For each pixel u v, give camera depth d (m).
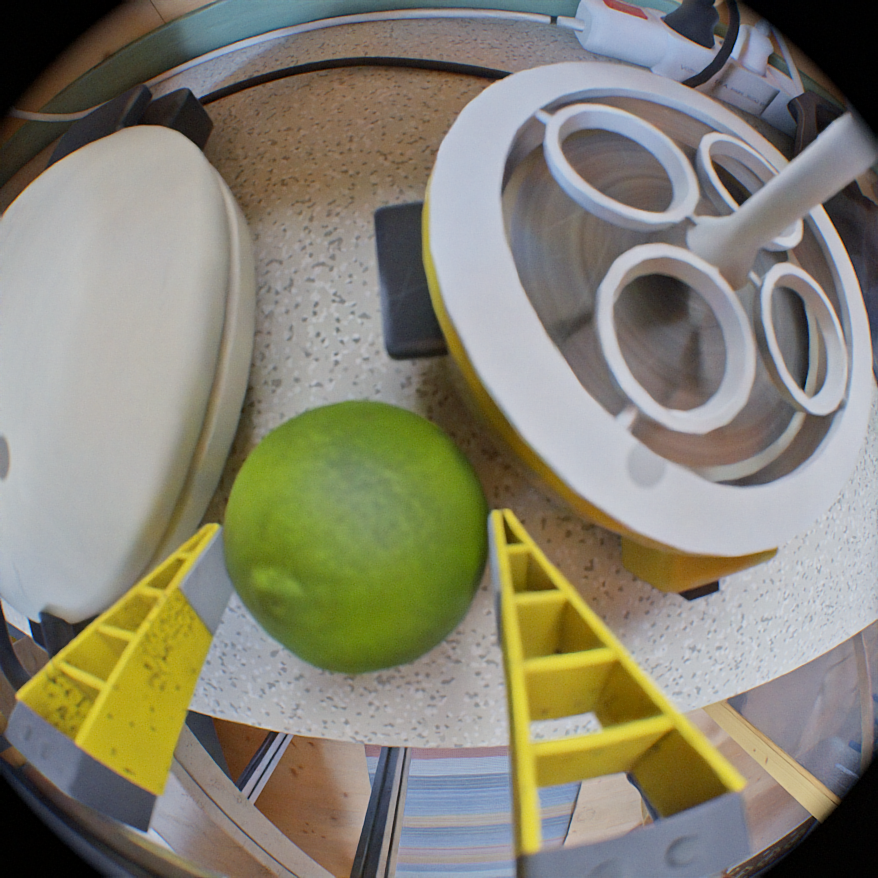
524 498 0.144
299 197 0.152
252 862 0.177
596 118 0.082
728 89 0.135
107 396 0.076
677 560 0.097
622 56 0.145
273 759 0.666
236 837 0.183
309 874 0.206
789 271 0.076
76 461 0.073
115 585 0.087
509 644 0.059
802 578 0.137
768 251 0.099
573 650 0.067
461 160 0.082
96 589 0.083
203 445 0.102
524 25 0.154
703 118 0.083
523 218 0.102
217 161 0.155
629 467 0.078
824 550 0.137
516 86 0.083
